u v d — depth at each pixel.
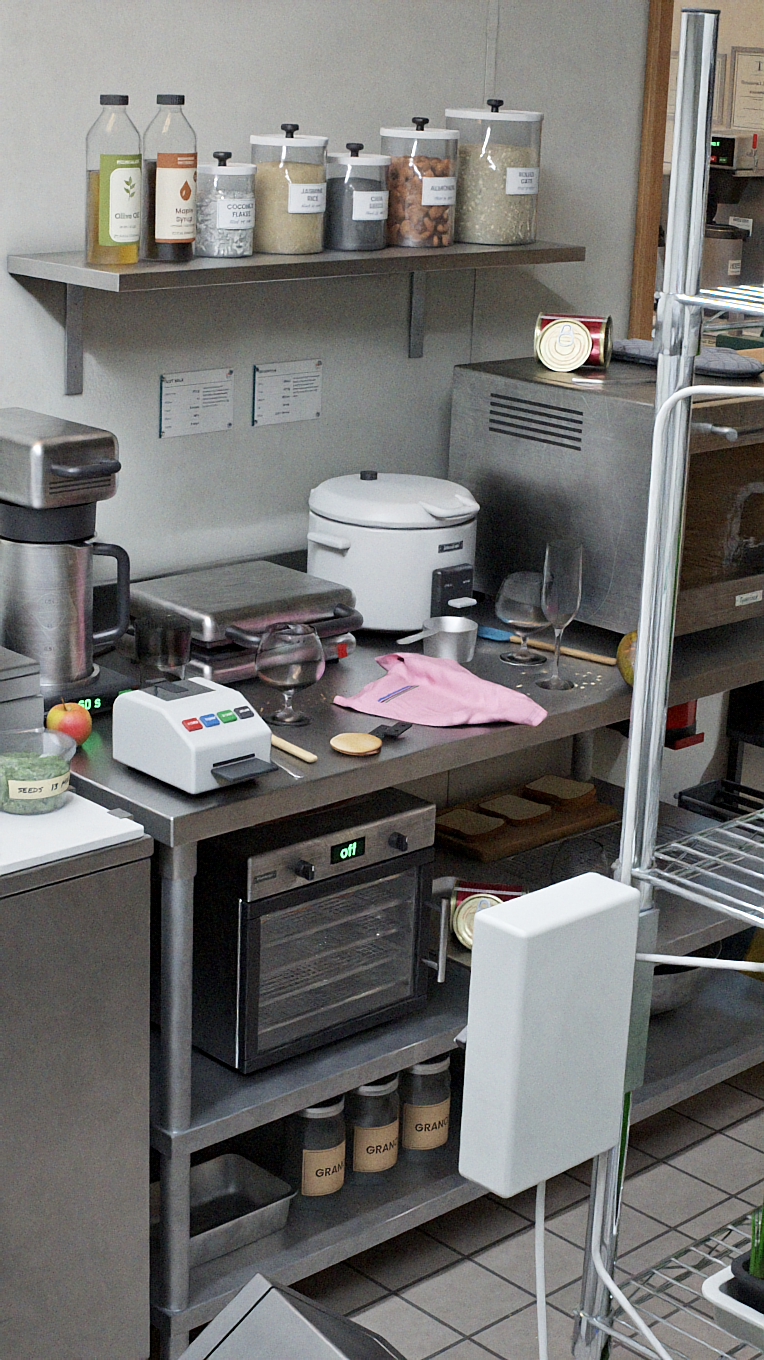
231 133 3.340
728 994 3.963
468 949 3.401
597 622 3.446
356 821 3.011
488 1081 1.451
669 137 7.964
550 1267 3.344
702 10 1.346
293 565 3.610
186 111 3.270
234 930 2.915
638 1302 1.693
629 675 3.214
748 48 7.620
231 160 3.354
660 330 1.410
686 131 1.370
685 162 1.376
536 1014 1.431
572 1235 3.438
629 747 1.499
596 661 3.363
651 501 1.423
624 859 1.496
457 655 3.322
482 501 3.585
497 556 3.581
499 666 3.322
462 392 3.574
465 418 3.580
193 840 2.675
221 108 3.315
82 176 3.169
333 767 2.846
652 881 1.502
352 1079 3.029
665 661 1.475
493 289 3.827
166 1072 2.802
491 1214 3.492
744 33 7.633
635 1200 3.550
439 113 3.634
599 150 3.931
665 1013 3.876
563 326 3.569
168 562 3.465
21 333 3.164
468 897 3.407
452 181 3.416
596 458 3.387
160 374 3.362
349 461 3.687
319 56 3.423
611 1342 1.637
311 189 3.221
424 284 3.701
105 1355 2.785
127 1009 2.666
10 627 2.942
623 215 4.019
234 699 2.780
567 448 3.428
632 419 3.320
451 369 3.803
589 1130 1.507
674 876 1.507
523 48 3.733
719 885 3.728
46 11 3.053
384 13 3.495
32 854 2.509
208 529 3.507
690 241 1.390
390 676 3.162
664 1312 3.230
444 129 3.461
